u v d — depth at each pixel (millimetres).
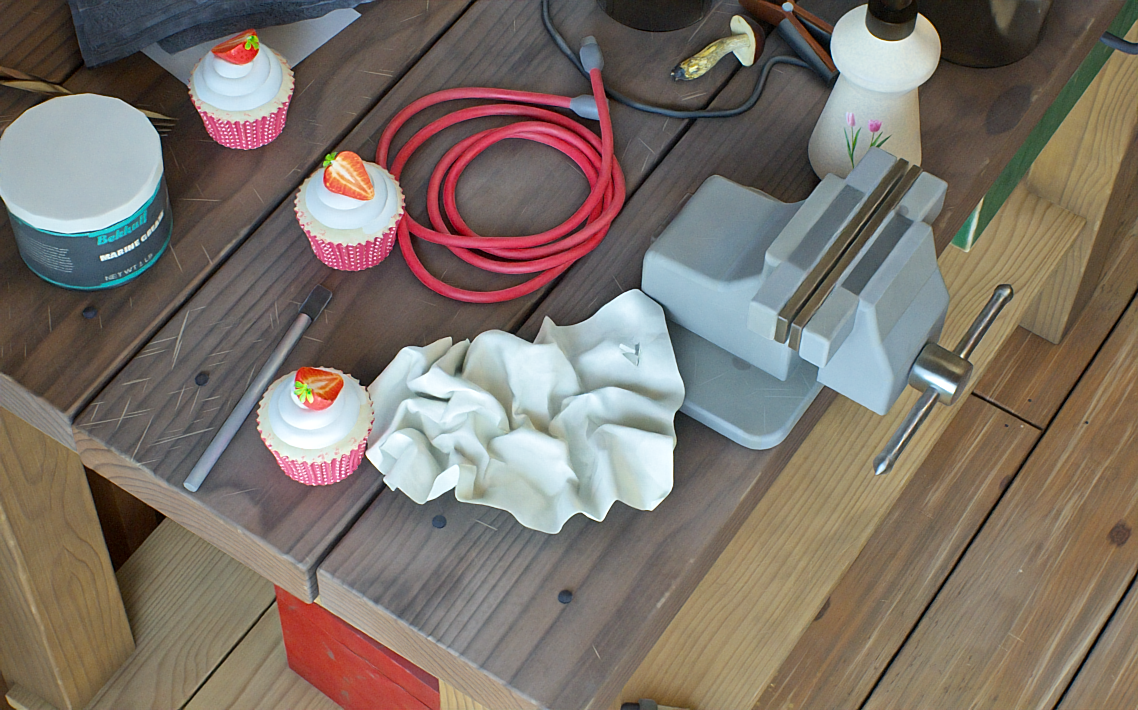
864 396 1373
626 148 1535
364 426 1358
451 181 1507
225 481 1382
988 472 2457
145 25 1557
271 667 2067
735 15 1565
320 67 1570
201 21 1556
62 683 1980
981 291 2321
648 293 1427
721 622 2102
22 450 1723
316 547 1357
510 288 1459
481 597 1340
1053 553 2402
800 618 2106
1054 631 2350
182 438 1398
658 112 1549
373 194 1434
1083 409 2505
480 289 1466
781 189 1517
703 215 1413
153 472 1385
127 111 1445
